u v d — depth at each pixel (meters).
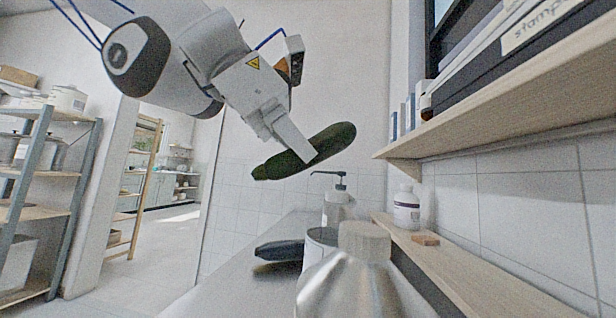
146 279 1.460
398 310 0.096
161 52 0.205
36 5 1.762
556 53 0.116
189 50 0.161
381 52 1.048
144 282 1.422
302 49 0.213
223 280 0.322
